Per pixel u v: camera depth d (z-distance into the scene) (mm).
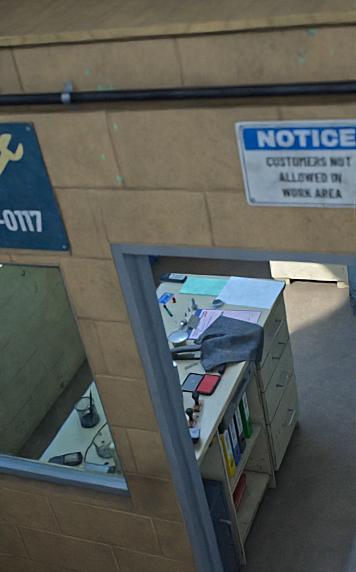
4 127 1976
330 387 4562
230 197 1851
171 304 3882
